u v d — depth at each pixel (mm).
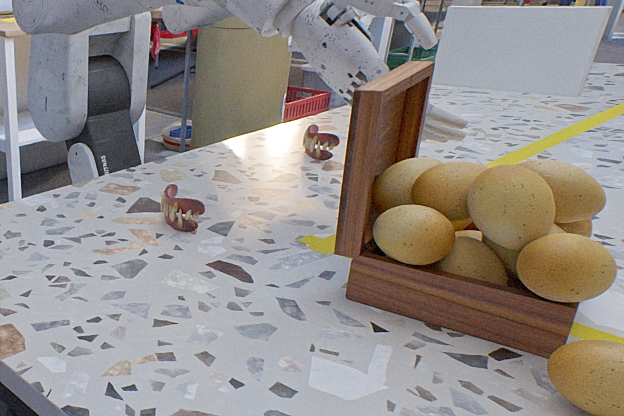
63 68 1227
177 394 421
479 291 467
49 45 1248
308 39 643
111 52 1334
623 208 685
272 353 461
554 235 436
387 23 3933
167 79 5134
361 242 506
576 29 1072
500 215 447
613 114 994
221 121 2936
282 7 643
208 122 2981
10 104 2591
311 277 562
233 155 877
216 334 483
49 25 926
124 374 440
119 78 1308
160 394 421
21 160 3300
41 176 3286
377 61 600
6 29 2511
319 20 622
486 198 452
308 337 479
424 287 488
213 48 2856
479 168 486
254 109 2885
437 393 423
